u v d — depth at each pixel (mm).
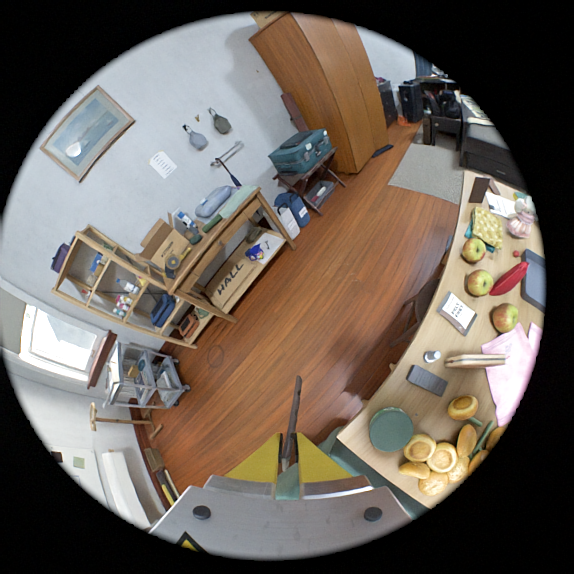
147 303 1497
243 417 1143
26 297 588
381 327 993
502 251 240
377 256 1218
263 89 1090
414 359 316
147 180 1035
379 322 1014
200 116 986
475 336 241
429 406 244
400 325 930
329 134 1425
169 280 1134
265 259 1553
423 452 178
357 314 1118
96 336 1295
